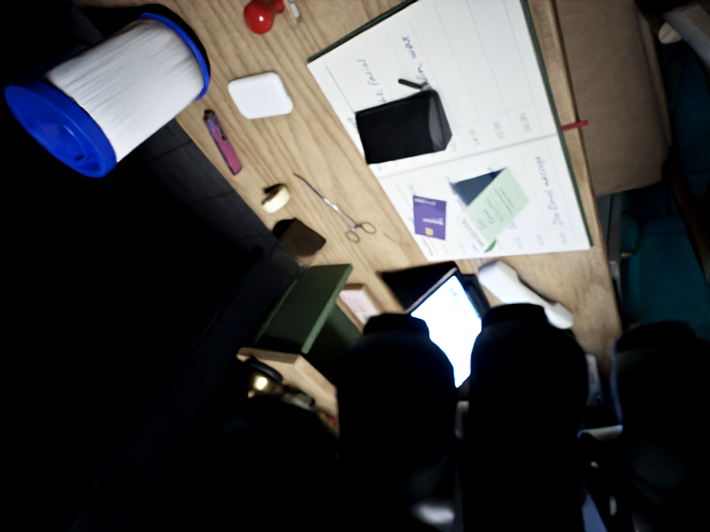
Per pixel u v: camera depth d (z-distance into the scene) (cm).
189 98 54.8
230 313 233.0
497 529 6.0
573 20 58.1
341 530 5.7
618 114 65.2
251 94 56.9
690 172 114.1
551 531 5.8
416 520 5.5
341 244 79.3
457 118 47.2
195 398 192.0
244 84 56.0
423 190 58.1
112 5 56.8
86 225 277.2
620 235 83.5
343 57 47.1
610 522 6.3
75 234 272.0
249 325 210.9
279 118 60.3
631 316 94.1
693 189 117.3
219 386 189.3
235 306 235.8
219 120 66.0
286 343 75.0
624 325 86.9
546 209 51.9
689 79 97.9
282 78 54.4
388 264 78.0
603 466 6.1
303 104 56.4
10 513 526.5
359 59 46.5
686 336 5.3
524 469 5.7
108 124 44.4
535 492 6.0
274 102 56.3
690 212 59.2
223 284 328.5
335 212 71.9
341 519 5.6
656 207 126.1
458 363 76.2
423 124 46.4
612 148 69.7
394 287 83.4
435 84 45.1
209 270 317.8
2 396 240.5
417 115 46.5
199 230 270.6
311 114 57.2
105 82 44.3
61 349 263.5
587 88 64.1
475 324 74.1
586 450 6.7
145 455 181.0
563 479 6.0
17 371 246.1
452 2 38.2
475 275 69.7
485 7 37.4
